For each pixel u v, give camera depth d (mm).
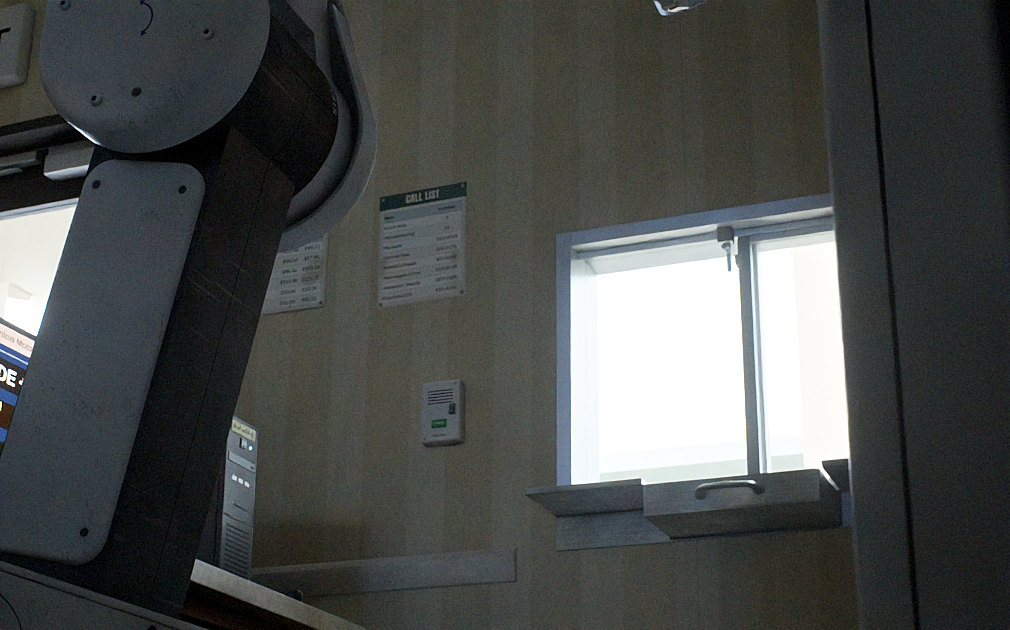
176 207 1077
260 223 1139
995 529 543
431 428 3118
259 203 1136
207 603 2179
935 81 607
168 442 1059
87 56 1078
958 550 545
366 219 3377
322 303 3343
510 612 2961
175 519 1074
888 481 564
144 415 1038
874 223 598
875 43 621
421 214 3325
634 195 3156
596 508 2928
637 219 3136
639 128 3203
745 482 2663
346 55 1238
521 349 3136
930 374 570
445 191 3322
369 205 3386
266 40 1074
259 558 3198
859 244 598
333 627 2409
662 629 2842
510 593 2973
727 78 3166
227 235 1102
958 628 537
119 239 1084
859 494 567
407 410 3185
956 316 573
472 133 3349
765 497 2683
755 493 2689
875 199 601
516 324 3159
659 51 3246
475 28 3438
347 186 1203
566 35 3344
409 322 3252
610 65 3279
